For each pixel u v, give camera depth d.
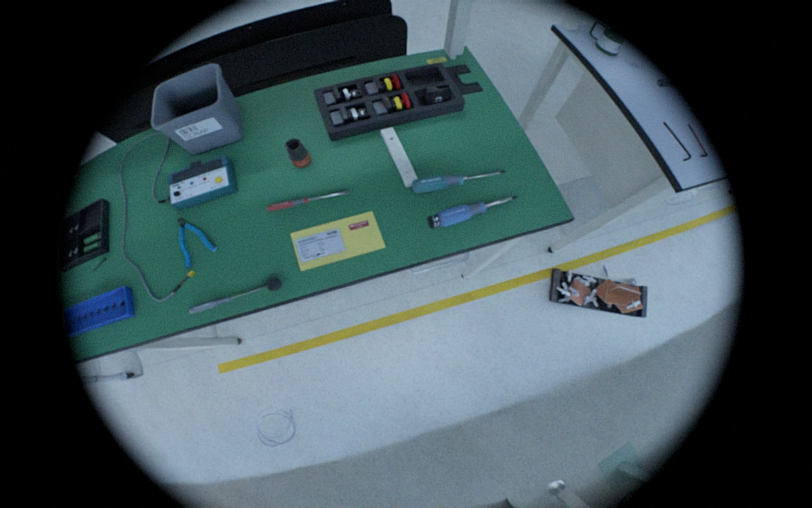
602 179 0.972
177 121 0.511
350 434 1.210
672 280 1.369
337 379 1.267
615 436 1.192
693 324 1.312
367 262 0.570
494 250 0.896
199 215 0.596
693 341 1.290
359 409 1.236
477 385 1.259
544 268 1.387
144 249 0.579
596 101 0.857
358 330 1.318
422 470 1.172
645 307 1.289
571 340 1.303
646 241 1.420
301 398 1.246
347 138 0.640
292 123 0.652
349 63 0.799
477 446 1.195
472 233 0.584
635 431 1.193
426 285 1.368
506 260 1.397
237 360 1.284
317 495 1.143
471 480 1.159
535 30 1.817
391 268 0.567
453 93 0.639
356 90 0.647
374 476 1.166
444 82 0.647
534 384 1.257
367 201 0.602
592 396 1.240
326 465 1.176
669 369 1.260
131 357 1.281
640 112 0.693
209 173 0.583
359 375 1.271
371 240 0.579
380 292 1.360
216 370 1.273
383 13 0.774
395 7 1.871
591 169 1.004
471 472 1.168
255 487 1.146
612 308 1.313
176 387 1.251
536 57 1.738
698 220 1.454
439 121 0.651
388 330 1.318
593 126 0.916
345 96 0.635
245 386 1.257
